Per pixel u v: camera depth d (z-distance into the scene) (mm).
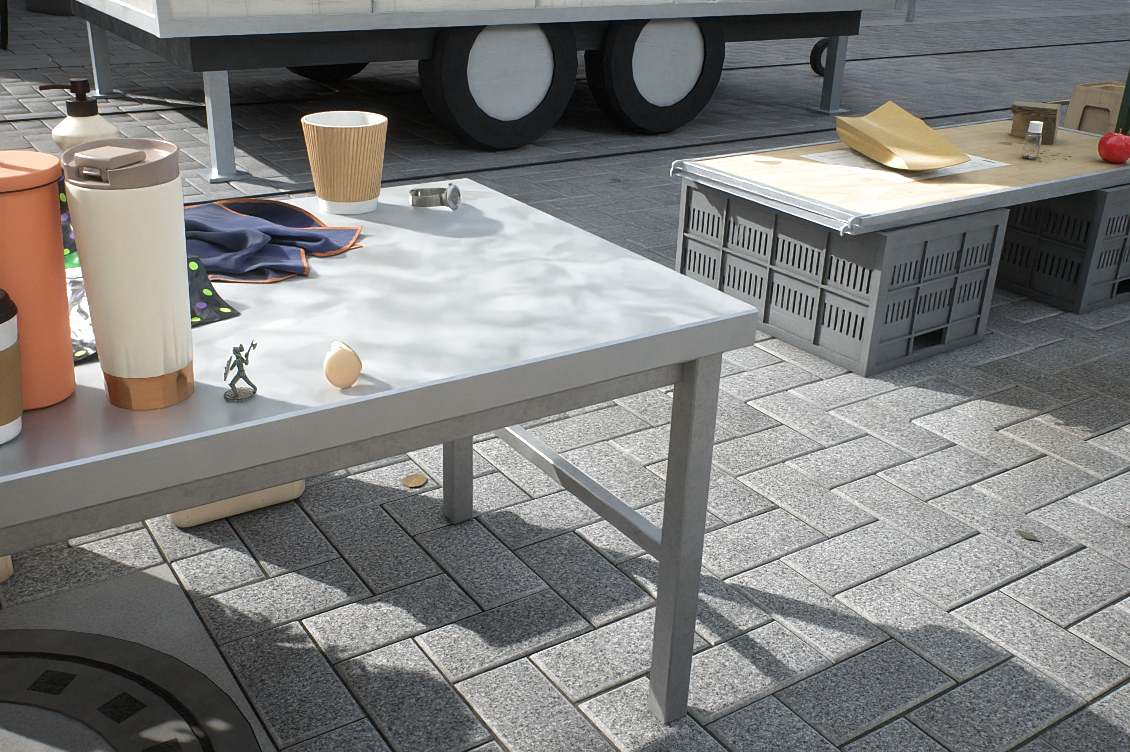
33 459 773
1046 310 2683
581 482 1370
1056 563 1656
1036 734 1318
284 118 4519
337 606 1504
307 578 1555
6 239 780
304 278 1141
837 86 4985
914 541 1697
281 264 1137
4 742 1245
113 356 830
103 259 795
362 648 1418
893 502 1804
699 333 1068
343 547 1630
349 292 1107
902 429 2053
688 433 1150
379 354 965
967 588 1585
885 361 2303
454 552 1627
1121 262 2685
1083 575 1627
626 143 4290
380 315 1051
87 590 1513
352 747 1254
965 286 2481
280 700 1322
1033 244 2731
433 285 1135
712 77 4477
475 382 940
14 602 1482
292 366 935
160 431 818
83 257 803
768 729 1303
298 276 1147
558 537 1676
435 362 952
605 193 3575
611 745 1278
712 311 1091
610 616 1498
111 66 5593
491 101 3974
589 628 1474
